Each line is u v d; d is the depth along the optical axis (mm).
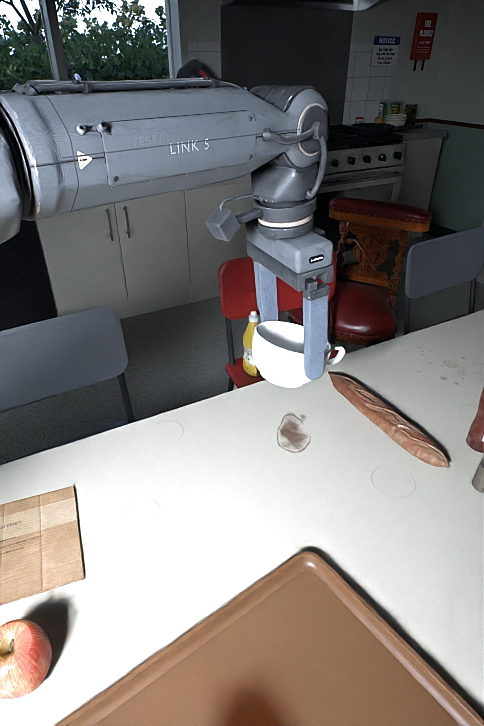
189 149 378
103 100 337
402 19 3419
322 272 524
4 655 522
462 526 735
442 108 3837
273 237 529
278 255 537
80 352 1226
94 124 325
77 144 318
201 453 870
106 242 2575
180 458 860
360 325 1896
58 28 2496
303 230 526
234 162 418
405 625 608
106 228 2539
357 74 3448
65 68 2594
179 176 390
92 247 2551
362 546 705
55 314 2617
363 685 546
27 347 1152
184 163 380
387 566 678
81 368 1241
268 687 545
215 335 2732
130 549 701
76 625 608
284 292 1612
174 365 2469
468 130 3692
